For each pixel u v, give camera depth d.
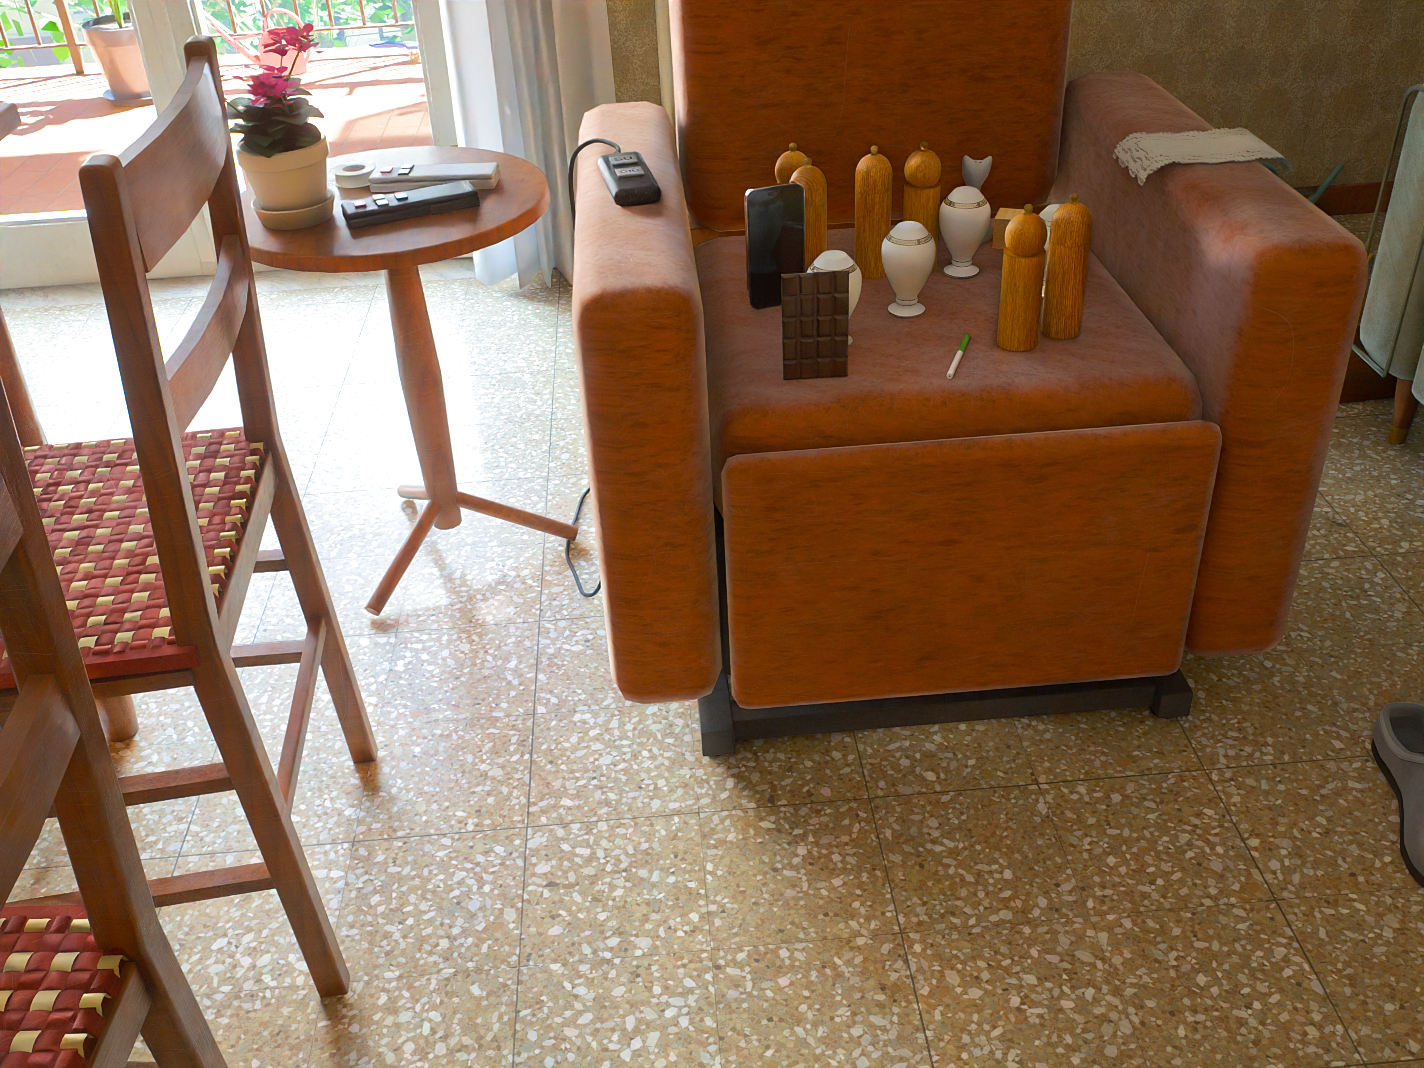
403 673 1.816
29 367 2.677
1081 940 1.398
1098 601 1.493
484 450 2.317
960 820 1.547
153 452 1.024
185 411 1.060
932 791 1.587
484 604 1.940
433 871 1.516
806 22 1.720
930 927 1.420
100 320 2.858
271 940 1.444
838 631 1.489
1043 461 1.388
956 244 1.637
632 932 1.432
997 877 1.473
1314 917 1.410
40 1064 0.787
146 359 0.983
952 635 1.504
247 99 1.638
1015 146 1.828
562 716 1.728
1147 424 1.409
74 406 2.525
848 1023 1.326
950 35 1.742
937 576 1.458
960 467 1.384
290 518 1.469
